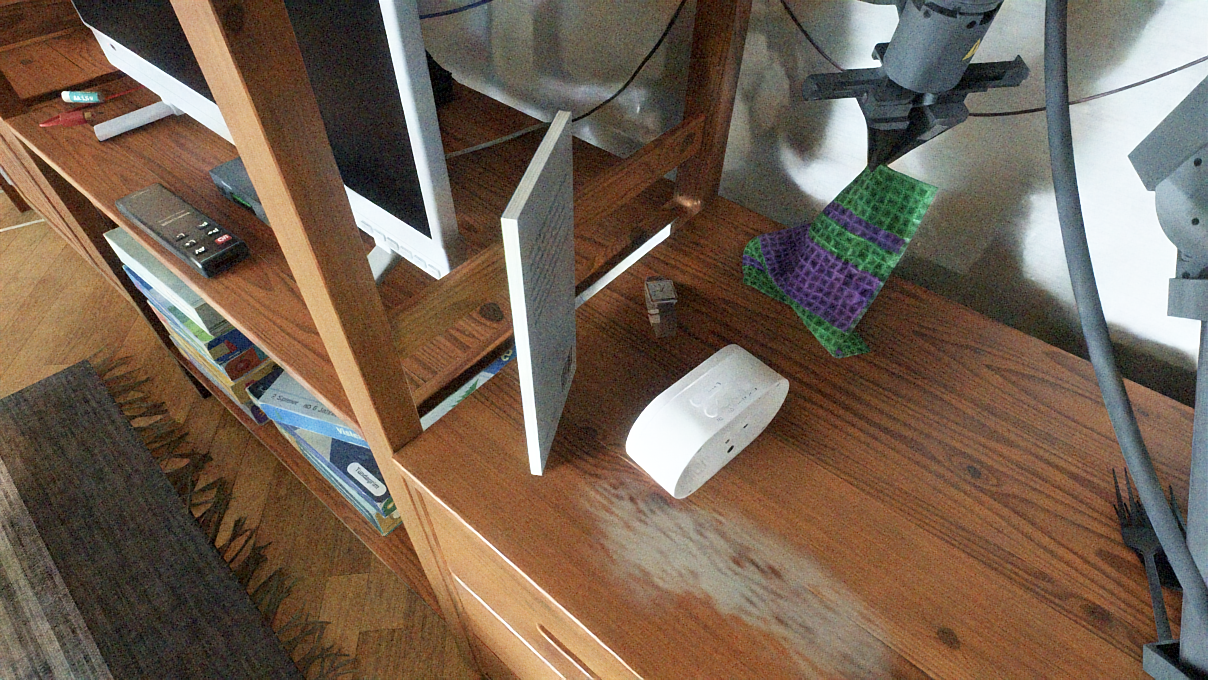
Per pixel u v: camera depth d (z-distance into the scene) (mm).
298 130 339
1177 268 278
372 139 545
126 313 1535
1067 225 217
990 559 488
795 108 781
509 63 1061
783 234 695
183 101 815
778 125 809
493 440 550
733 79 686
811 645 443
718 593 465
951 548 493
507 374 600
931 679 430
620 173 634
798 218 867
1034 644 447
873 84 493
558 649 558
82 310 1539
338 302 416
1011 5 591
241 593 1091
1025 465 545
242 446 1293
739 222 765
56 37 1106
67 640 1037
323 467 999
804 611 458
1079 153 621
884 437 561
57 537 1152
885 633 450
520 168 851
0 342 1466
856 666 435
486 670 945
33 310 1535
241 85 308
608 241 752
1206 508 277
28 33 893
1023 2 584
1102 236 649
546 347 463
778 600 463
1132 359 697
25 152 946
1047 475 539
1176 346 662
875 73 485
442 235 570
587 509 508
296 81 325
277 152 336
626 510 509
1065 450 556
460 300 537
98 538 1152
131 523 1172
